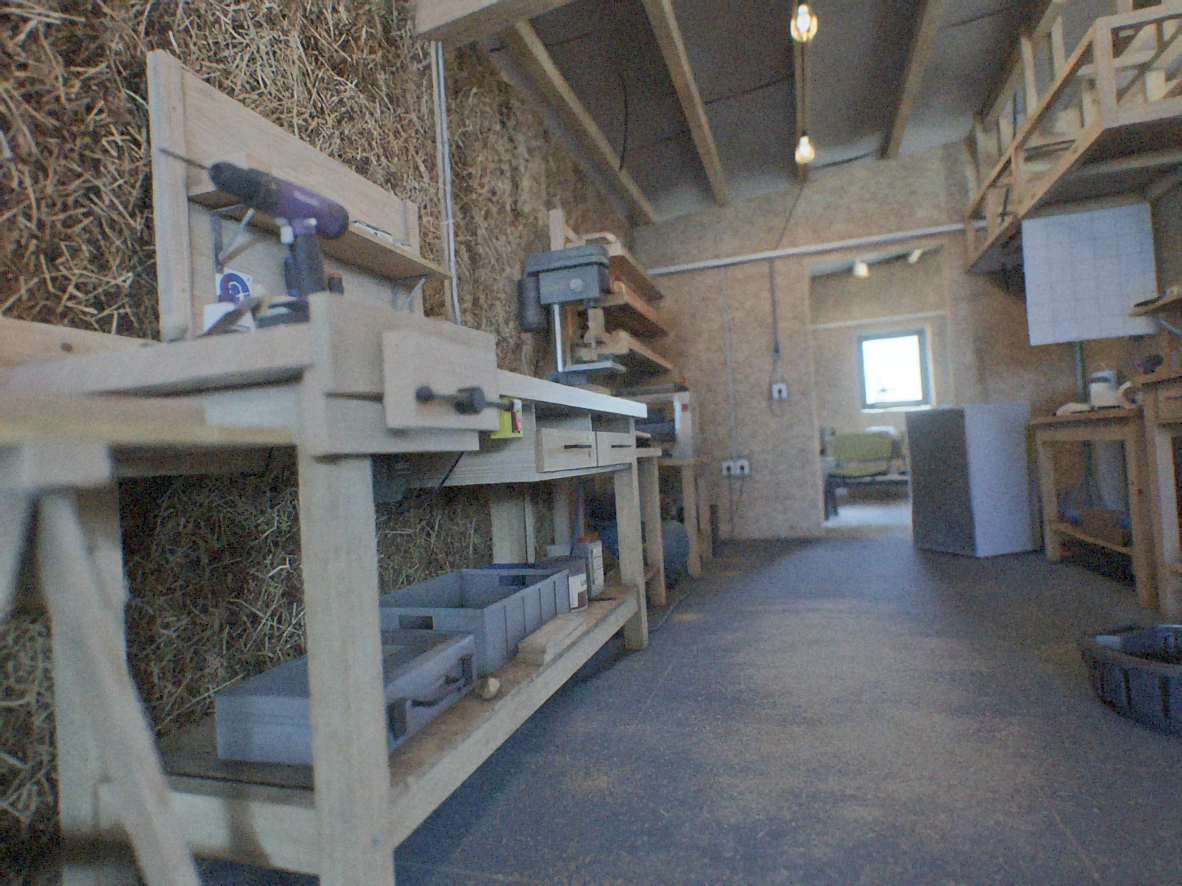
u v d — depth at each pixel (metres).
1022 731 1.543
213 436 0.642
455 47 2.516
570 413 2.013
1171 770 1.329
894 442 8.008
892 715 1.678
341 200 1.869
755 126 4.224
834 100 4.074
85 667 0.572
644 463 3.066
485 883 1.108
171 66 1.353
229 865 1.207
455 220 2.608
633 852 1.169
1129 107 2.476
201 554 1.460
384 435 0.952
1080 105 4.326
